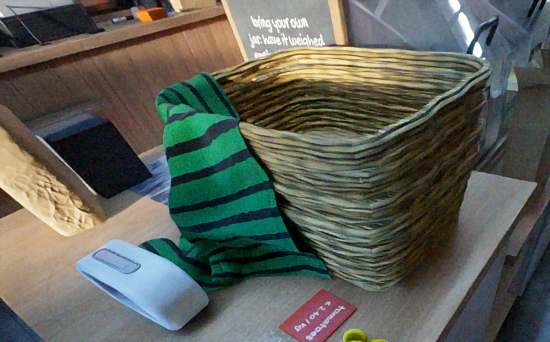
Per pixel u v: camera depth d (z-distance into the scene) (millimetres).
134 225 502
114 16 2625
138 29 1654
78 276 430
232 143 261
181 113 274
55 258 463
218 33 1981
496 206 441
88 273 312
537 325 1333
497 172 697
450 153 288
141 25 1658
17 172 422
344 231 272
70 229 493
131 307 361
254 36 520
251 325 344
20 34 1493
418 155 245
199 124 272
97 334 357
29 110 1473
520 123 550
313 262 370
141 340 345
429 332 315
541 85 493
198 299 334
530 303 1411
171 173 289
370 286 354
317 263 366
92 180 540
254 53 545
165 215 512
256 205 300
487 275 511
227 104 376
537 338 1293
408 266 355
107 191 562
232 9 505
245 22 510
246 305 364
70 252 469
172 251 375
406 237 302
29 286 426
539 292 1447
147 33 1689
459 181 340
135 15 1876
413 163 248
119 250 325
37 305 399
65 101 1556
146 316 351
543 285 1472
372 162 226
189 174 294
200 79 351
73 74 1544
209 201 318
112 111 1712
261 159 268
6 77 1385
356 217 262
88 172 531
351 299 354
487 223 419
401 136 222
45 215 465
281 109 445
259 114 419
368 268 323
